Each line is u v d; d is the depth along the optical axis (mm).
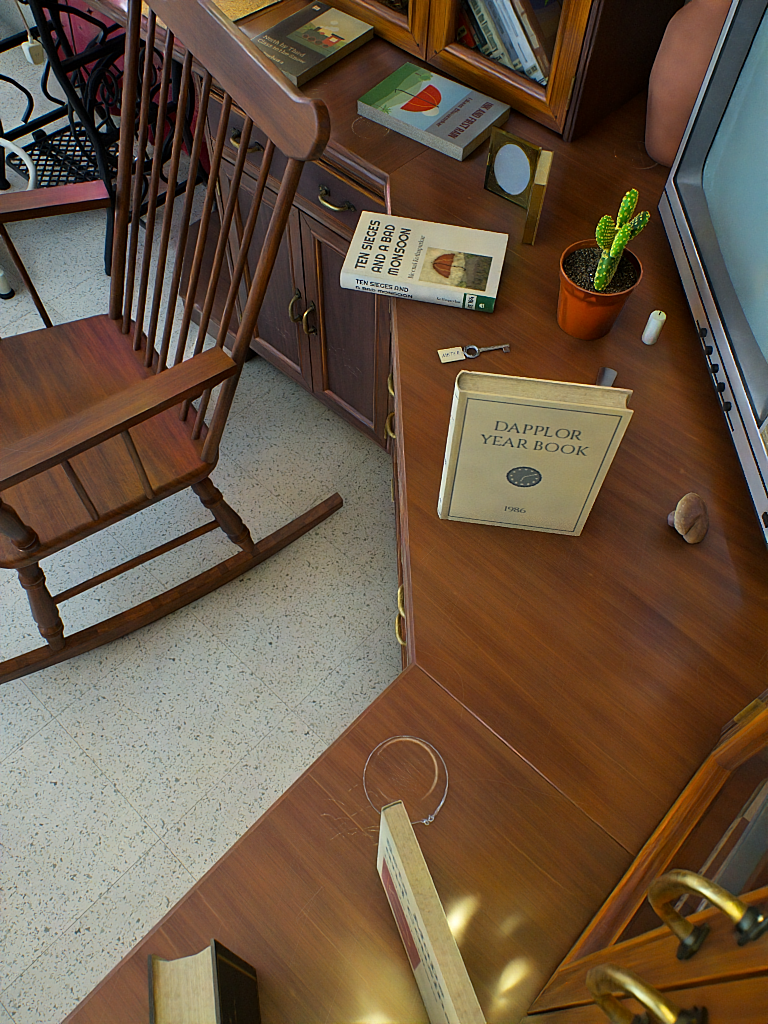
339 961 704
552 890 738
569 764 799
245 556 1808
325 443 2054
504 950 712
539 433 796
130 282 1619
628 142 1350
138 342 1661
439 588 898
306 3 1556
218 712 1674
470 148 1316
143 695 1690
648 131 1299
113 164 2230
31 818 1557
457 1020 500
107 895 1490
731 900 320
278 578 1844
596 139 1353
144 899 1487
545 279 1171
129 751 1628
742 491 980
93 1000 685
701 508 921
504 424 791
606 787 788
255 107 1129
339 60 1457
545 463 834
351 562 1871
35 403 1568
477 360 1083
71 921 1467
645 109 1401
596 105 1335
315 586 1836
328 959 705
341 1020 682
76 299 2300
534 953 712
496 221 1236
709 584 911
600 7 1176
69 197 1512
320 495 1968
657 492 976
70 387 1600
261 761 1624
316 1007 686
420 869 540
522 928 721
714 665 859
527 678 845
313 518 1838
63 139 2498
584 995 516
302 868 742
